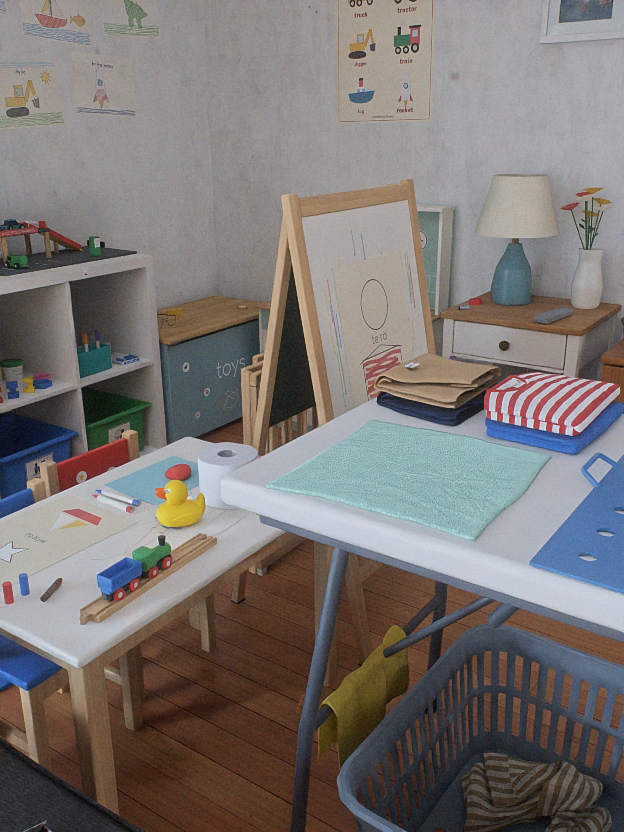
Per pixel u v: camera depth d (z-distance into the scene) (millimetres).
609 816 1476
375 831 1218
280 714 1783
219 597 2221
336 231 1821
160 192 3426
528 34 2730
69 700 1834
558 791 1465
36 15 2810
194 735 1726
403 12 2950
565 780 1480
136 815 1531
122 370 2894
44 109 2901
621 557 933
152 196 3394
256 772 1627
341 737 1377
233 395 3412
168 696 1842
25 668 1496
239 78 3432
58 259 2772
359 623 1901
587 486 1125
